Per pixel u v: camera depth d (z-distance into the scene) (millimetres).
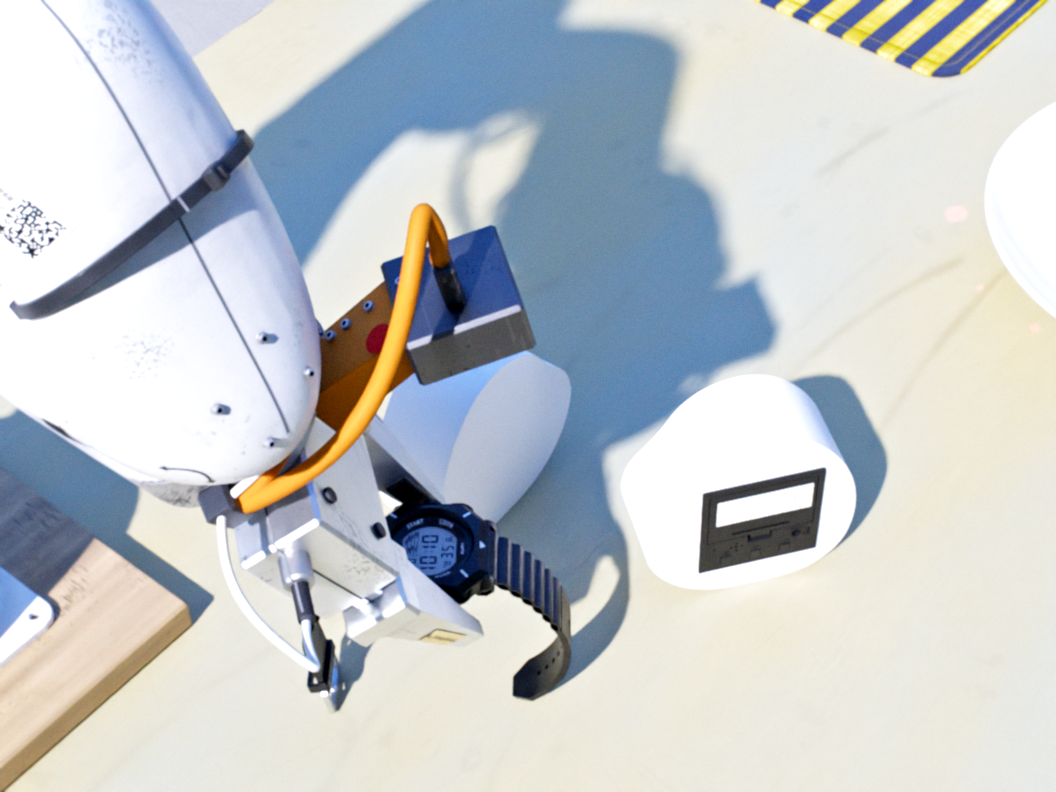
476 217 988
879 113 1038
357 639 626
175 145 459
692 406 761
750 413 747
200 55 1102
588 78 1072
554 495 847
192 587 817
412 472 711
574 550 823
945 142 1017
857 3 1109
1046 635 781
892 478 846
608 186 1002
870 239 963
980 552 814
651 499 766
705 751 747
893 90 1052
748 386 758
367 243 976
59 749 760
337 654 788
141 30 452
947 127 1027
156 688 779
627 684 771
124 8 449
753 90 1058
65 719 756
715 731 753
